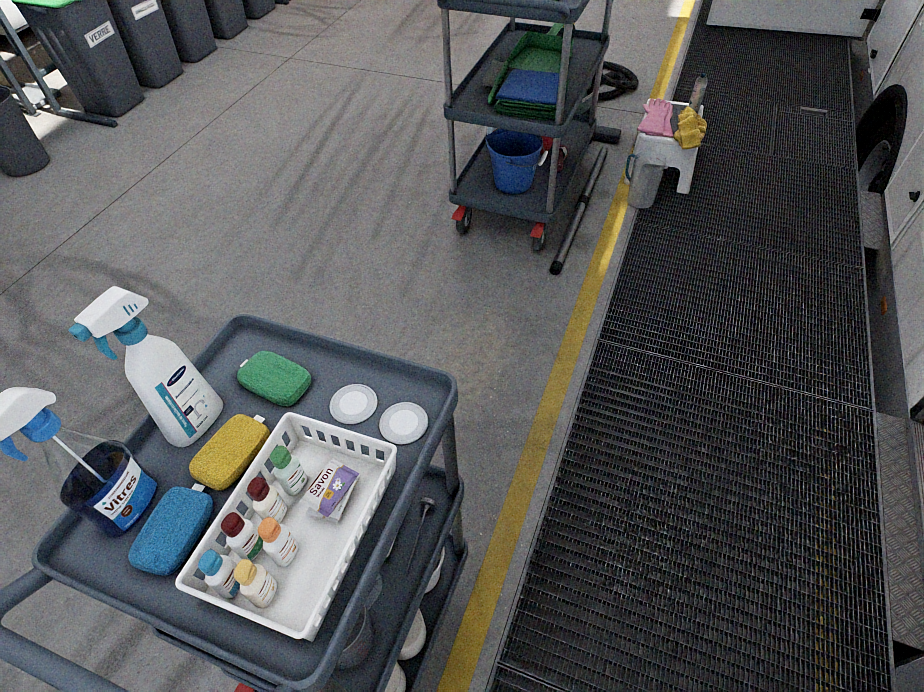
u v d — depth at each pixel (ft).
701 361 6.546
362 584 2.276
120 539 2.517
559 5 5.143
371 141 9.580
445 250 7.805
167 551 2.392
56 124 10.234
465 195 7.642
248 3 12.634
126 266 7.790
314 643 2.231
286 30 12.482
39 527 5.476
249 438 2.716
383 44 11.902
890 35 9.839
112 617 4.942
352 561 2.427
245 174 9.081
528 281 7.382
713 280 7.297
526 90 6.540
